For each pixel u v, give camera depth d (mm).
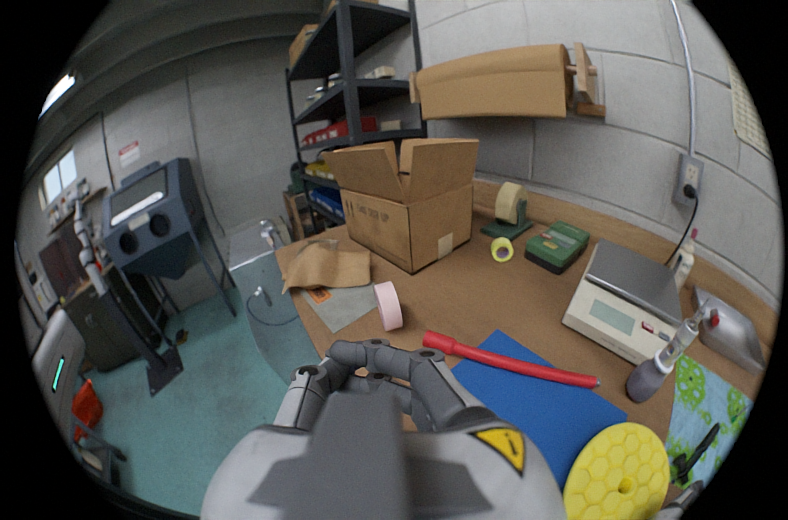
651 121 225
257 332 800
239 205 1800
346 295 397
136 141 859
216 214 1675
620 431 100
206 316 1580
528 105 363
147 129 902
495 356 240
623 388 157
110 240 682
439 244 457
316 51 772
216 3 481
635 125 267
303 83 1688
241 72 1273
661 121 201
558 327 276
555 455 128
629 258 284
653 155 257
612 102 289
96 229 743
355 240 586
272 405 945
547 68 282
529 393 202
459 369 250
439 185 397
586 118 368
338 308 368
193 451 552
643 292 207
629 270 256
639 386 127
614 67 233
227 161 1572
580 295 269
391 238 441
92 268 473
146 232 910
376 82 630
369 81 614
